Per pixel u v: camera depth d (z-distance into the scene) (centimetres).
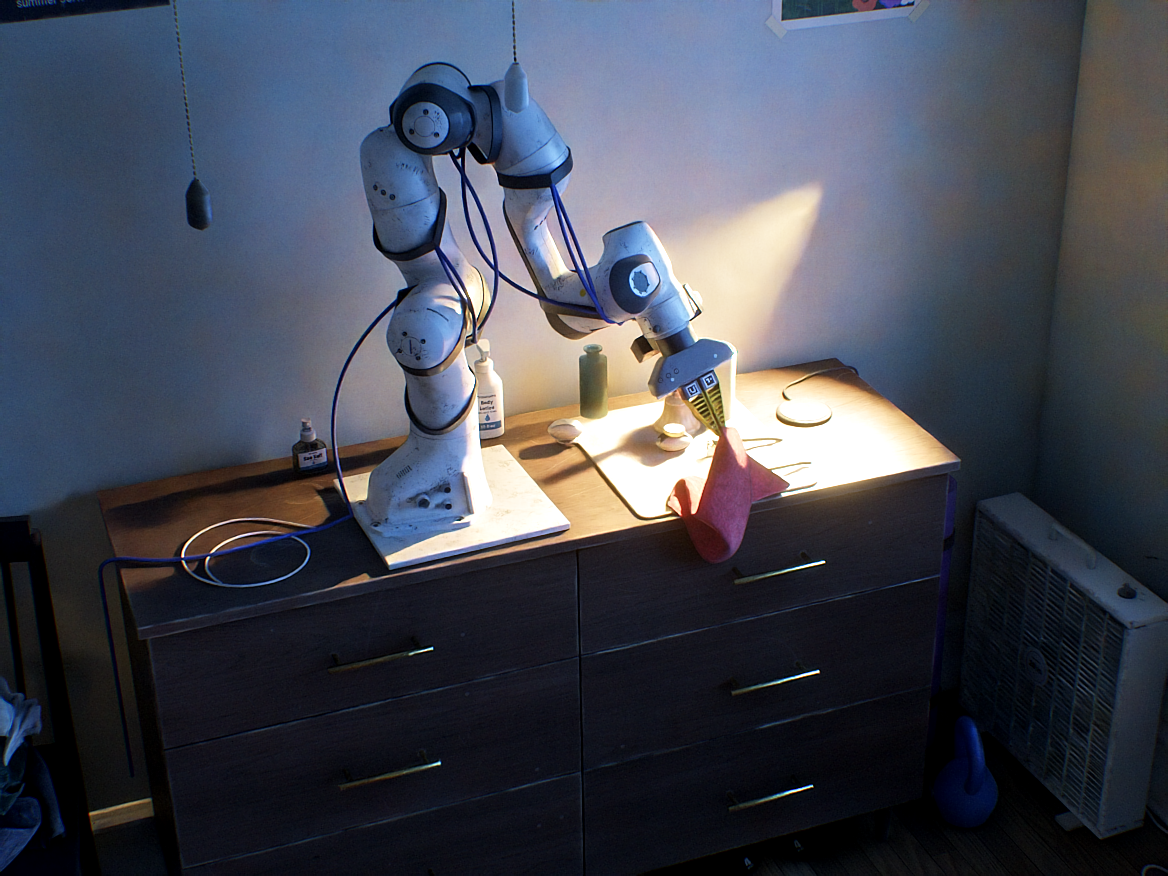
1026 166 350.9
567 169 272.0
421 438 290.3
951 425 371.6
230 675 280.4
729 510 296.2
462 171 272.1
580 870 323.4
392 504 290.4
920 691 334.7
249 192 297.7
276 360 312.0
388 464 294.0
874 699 331.5
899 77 332.4
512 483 305.4
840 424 325.7
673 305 286.0
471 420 290.4
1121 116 336.0
